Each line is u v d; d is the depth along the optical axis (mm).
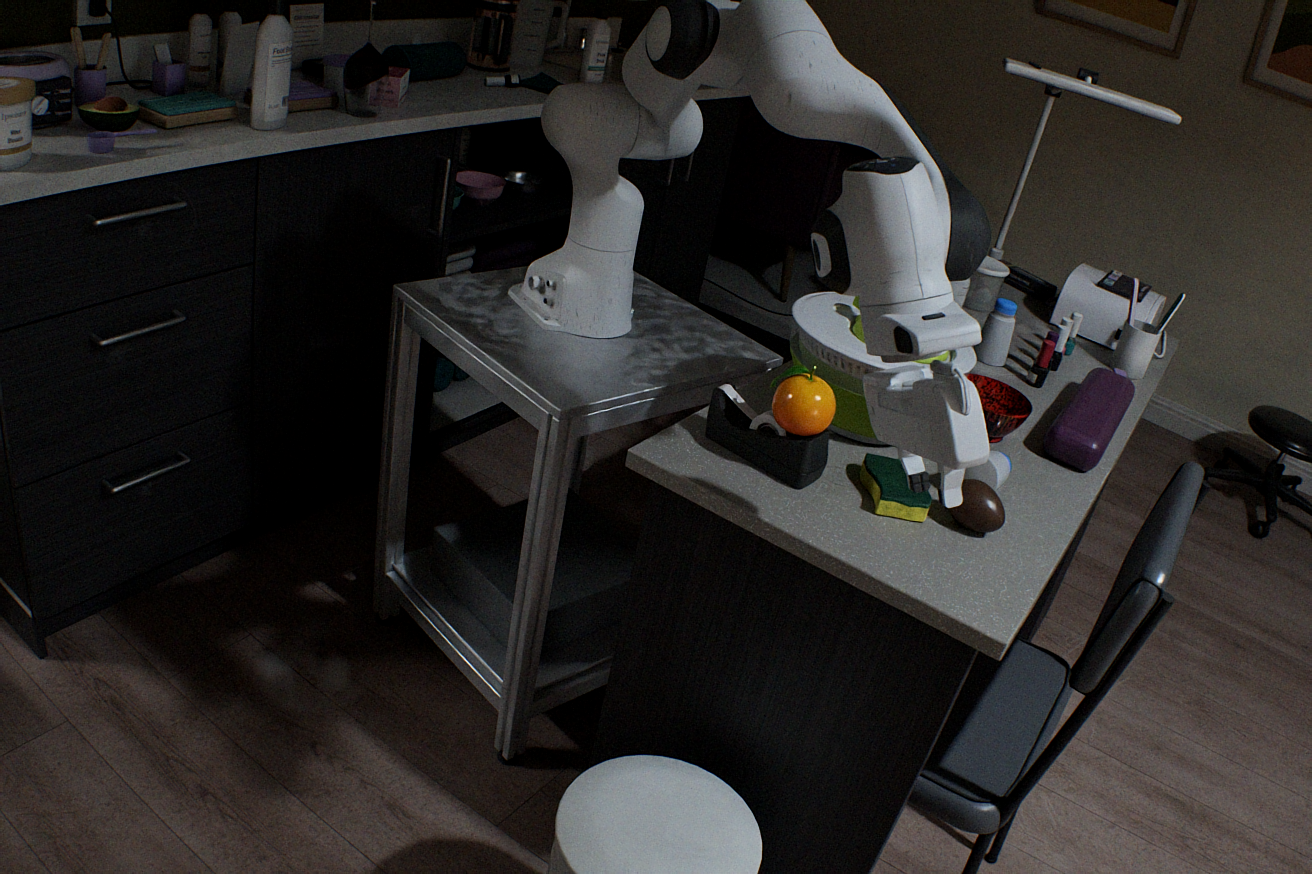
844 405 1351
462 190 2327
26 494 1554
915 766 1204
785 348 3370
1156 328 1842
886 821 1255
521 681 1673
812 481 1278
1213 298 3492
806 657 1245
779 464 1265
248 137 1652
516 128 2618
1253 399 3514
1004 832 1722
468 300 1696
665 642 1367
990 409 1542
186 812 1531
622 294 1659
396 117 1915
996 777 1311
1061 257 3770
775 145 3311
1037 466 1451
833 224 981
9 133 1321
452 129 2060
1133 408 1729
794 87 1085
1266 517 3039
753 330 3416
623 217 1583
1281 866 1838
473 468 2589
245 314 1814
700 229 3114
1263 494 3209
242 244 1741
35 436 1529
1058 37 3508
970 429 885
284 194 1773
